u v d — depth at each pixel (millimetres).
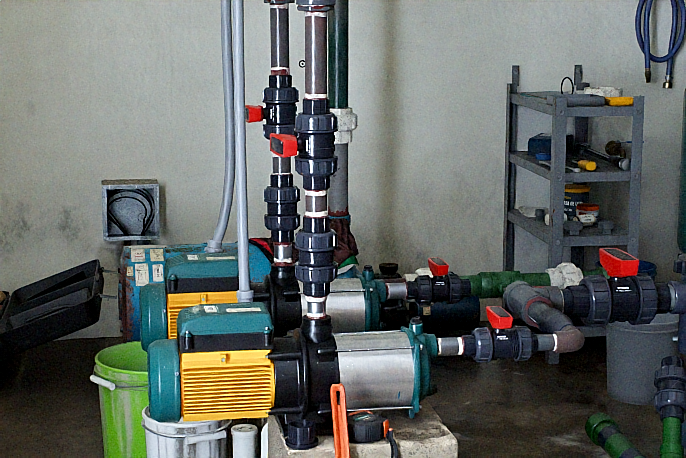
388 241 4722
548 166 4361
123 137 4502
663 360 3232
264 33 4521
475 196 4747
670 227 4893
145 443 3197
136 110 4494
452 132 4691
